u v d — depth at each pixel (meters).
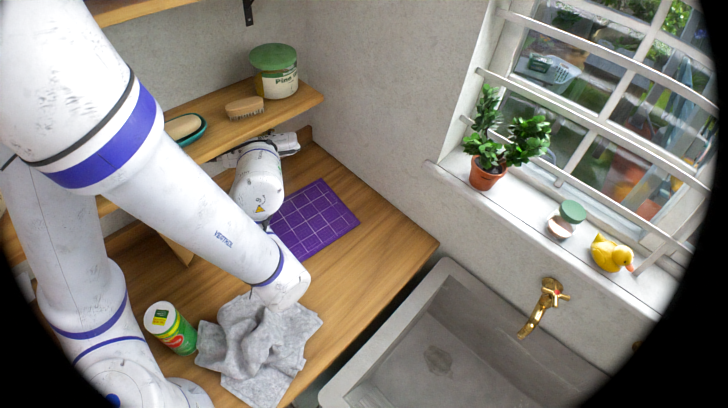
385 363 0.949
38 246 0.346
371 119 0.945
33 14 0.166
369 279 0.854
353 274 0.863
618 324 0.604
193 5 0.710
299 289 0.598
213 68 0.828
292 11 0.920
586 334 0.682
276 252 0.551
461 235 0.874
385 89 0.847
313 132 1.242
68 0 0.195
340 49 0.911
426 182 0.887
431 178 0.865
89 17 0.216
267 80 0.796
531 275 0.745
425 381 0.910
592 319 0.655
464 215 0.832
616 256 0.566
